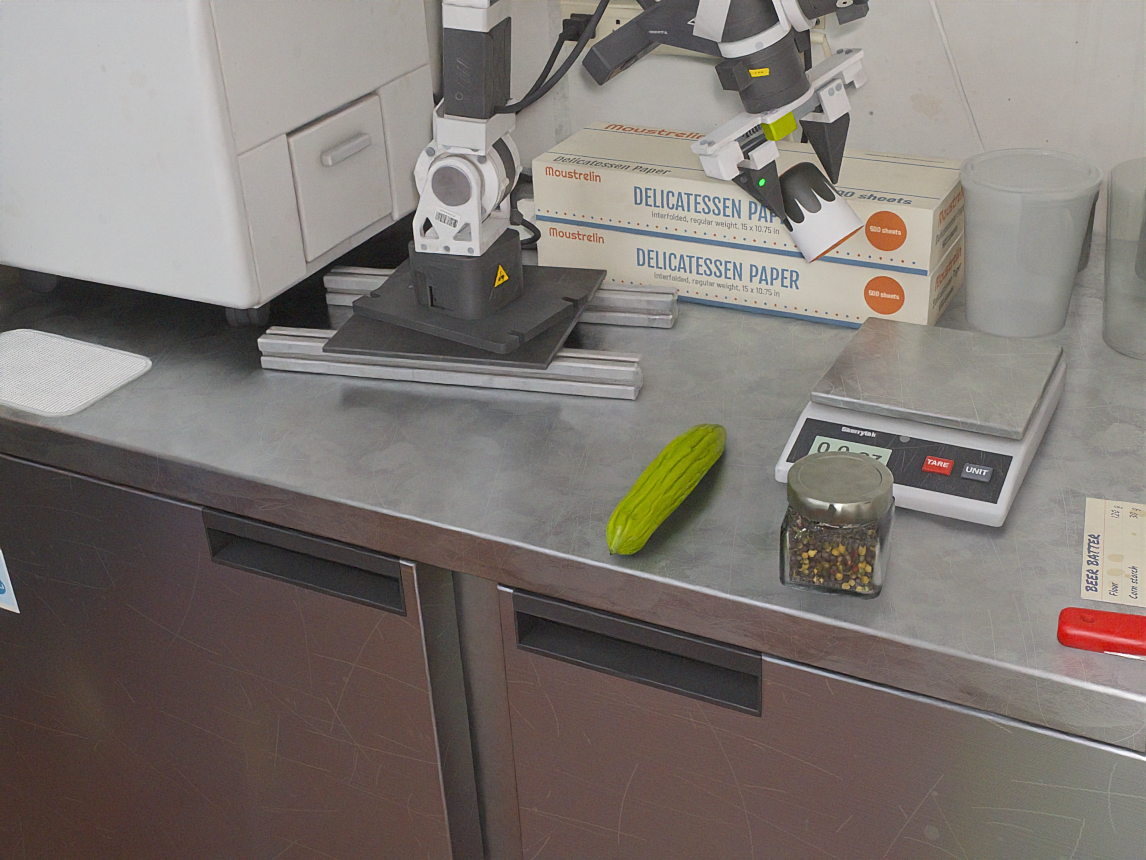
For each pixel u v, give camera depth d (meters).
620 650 1.083
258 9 1.247
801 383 1.233
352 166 1.410
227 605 1.247
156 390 1.287
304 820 1.342
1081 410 1.166
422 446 1.172
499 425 1.196
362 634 1.180
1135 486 1.062
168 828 1.463
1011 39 1.454
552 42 1.695
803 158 1.365
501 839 1.307
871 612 0.946
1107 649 0.890
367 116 1.417
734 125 1.134
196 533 1.221
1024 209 1.395
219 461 1.169
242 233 1.282
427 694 1.176
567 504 1.083
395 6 1.426
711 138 1.131
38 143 1.334
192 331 1.394
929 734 0.955
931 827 0.991
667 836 1.120
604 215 1.392
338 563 1.203
